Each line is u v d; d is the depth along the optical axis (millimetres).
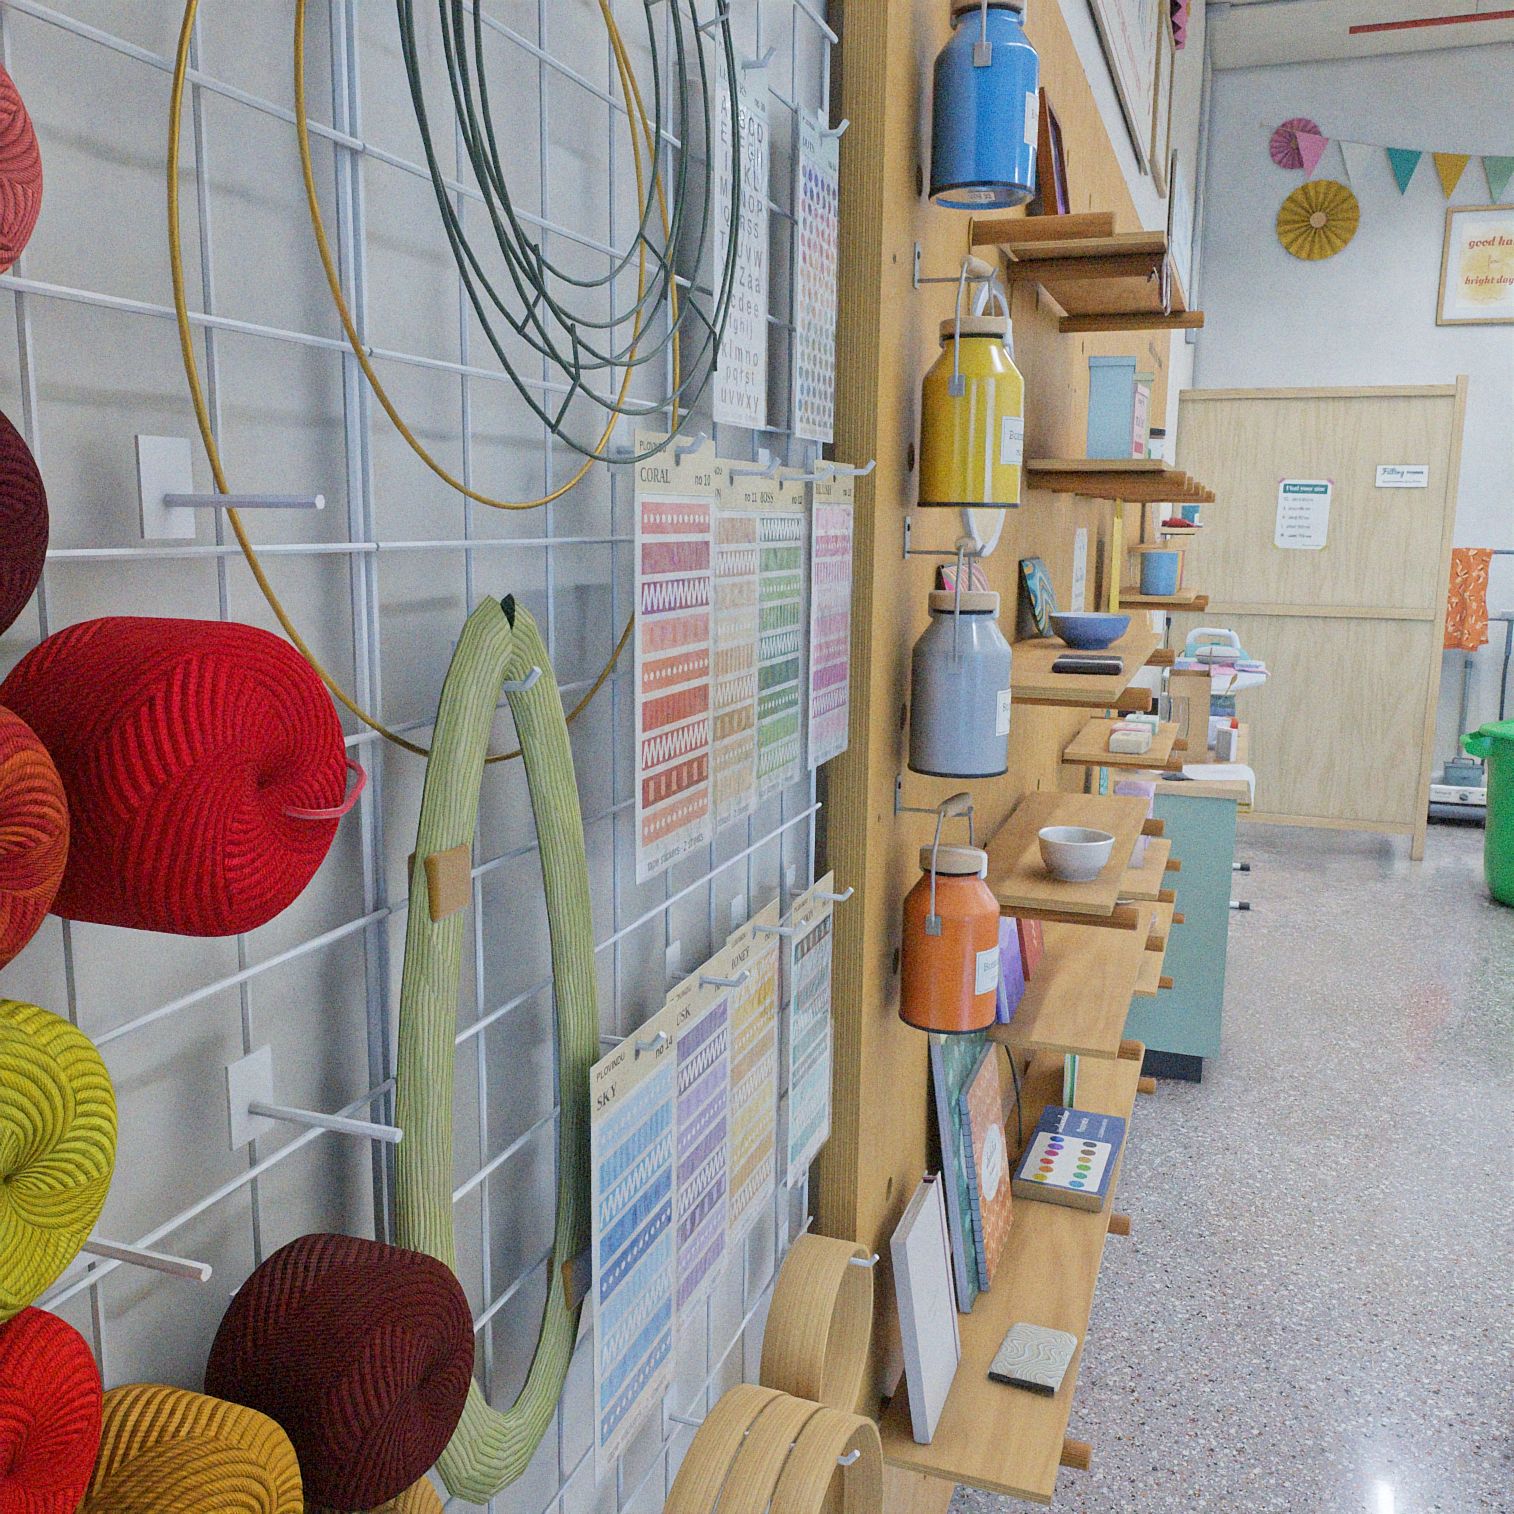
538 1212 759
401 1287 471
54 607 423
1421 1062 3721
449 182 573
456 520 633
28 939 322
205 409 478
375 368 568
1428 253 6588
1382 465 5765
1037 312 1835
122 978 460
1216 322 6961
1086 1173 1785
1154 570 2916
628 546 810
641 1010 875
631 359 726
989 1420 1327
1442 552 5736
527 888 722
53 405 418
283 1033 541
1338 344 6783
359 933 584
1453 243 6536
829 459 1147
